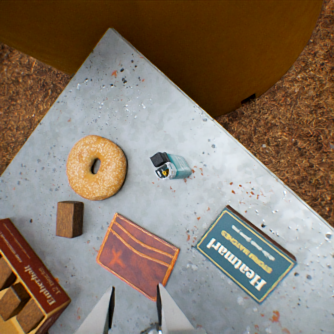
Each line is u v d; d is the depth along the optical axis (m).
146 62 0.345
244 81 0.789
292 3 0.557
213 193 0.309
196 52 0.532
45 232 0.397
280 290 0.281
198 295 0.313
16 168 0.422
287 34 0.679
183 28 0.445
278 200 0.284
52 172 0.396
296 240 0.277
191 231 0.317
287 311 0.279
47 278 0.380
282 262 0.260
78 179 0.346
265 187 0.289
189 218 0.319
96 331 0.171
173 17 0.411
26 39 0.442
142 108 0.345
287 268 0.258
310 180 0.948
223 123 1.063
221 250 0.281
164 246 0.324
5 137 1.497
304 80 0.963
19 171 0.419
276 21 0.573
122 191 0.352
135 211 0.345
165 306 0.202
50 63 0.587
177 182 0.325
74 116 0.384
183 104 0.325
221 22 0.468
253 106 1.024
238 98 0.918
